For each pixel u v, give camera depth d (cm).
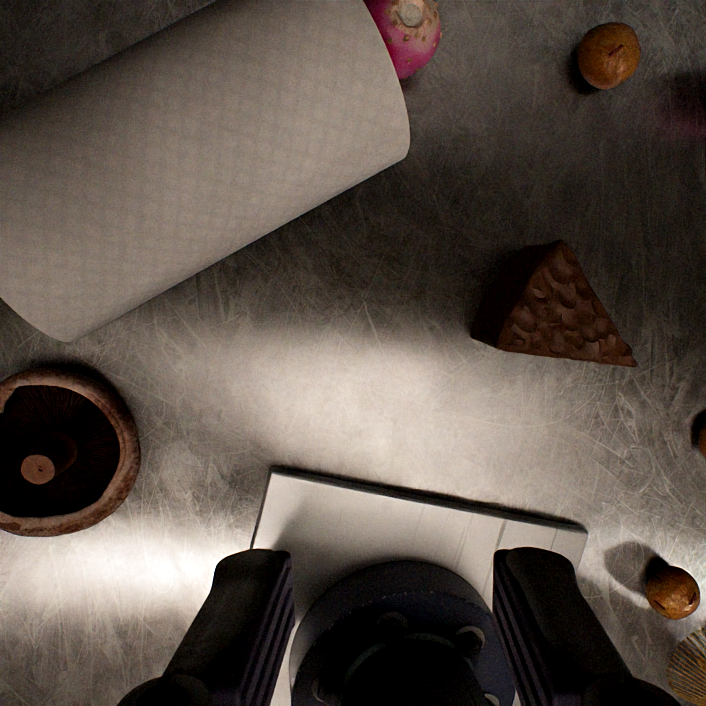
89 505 38.6
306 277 42.4
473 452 46.6
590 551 49.7
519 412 46.7
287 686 45.5
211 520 44.1
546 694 7.3
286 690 45.6
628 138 44.6
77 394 38.9
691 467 50.0
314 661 40.5
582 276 38.8
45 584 42.9
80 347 40.7
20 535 38.6
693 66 44.5
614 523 49.7
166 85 28.0
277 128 29.2
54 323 31.0
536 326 38.6
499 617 10.3
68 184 27.7
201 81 28.0
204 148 28.5
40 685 44.0
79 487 39.5
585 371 47.0
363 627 40.7
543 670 7.6
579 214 44.9
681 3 43.6
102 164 27.8
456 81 41.9
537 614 8.6
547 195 44.2
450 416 45.8
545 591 9.1
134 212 28.8
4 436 38.2
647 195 45.5
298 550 43.9
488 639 42.5
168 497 43.3
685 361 48.3
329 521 43.9
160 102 27.9
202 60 28.1
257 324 42.4
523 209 44.1
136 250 30.0
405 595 40.8
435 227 43.3
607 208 45.2
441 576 43.9
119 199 28.3
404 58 35.6
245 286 41.8
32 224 27.7
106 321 34.1
